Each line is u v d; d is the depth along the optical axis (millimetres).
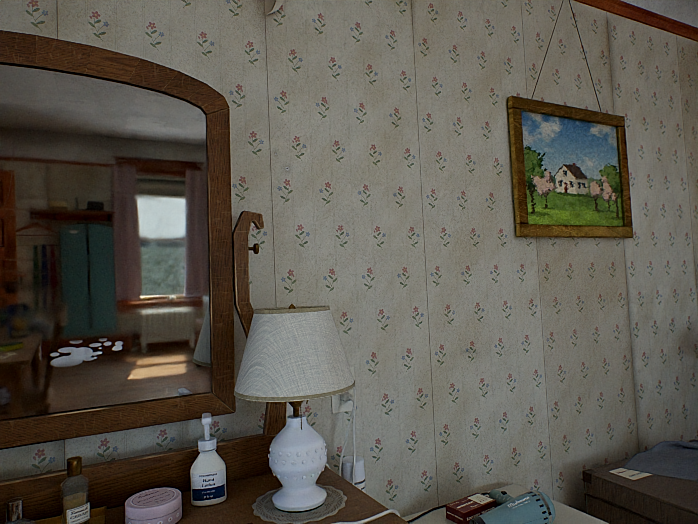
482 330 1545
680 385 1998
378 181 1406
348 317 1334
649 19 2045
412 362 1418
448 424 1462
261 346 898
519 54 1700
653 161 2014
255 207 1236
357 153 1380
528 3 1737
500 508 1195
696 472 1508
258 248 1138
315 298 1294
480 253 1562
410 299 1429
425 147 1490
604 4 1915
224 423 1167
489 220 1588
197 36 1198
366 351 1352
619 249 1878
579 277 1765
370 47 1423
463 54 1584
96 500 958
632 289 1898
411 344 1421
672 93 2109
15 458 978
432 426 1435
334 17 1375
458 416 1480
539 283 1672
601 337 1798
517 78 1688
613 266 1855
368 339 1358
